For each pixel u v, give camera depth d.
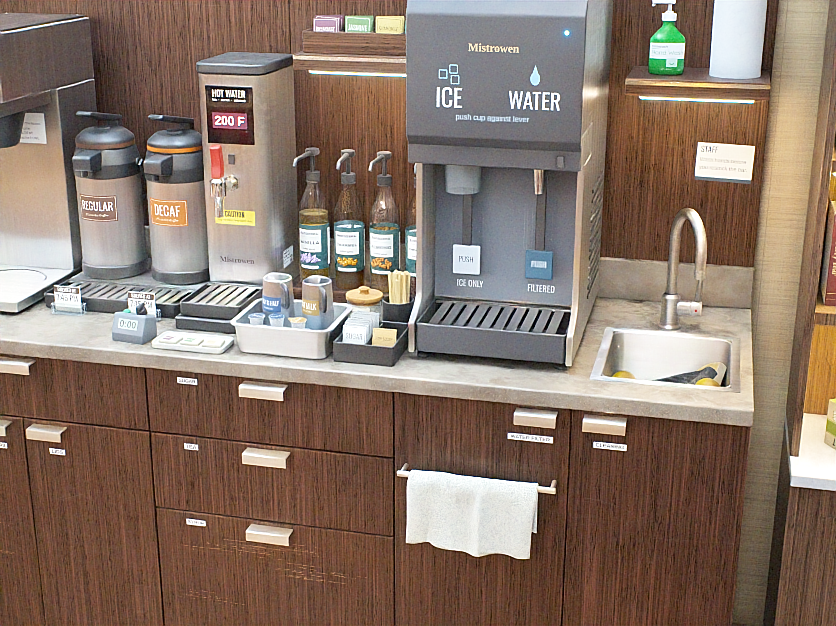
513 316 2.648
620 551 2.557
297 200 3.182
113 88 3.211
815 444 2.862
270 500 2.730
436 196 2.691
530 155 2.421
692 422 2.430
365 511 2.679
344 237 2.949
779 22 2.779
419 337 2.605
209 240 2.935
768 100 2.817
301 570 2.769
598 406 2.447
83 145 2.968
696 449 2.445
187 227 2.971
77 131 3.094
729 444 2.425
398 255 2.960
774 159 2.876
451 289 2.750
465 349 2.588
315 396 2.620
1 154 3.078
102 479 2.825
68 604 2.966
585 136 2.441
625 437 2.475
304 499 2.708
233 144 2.836
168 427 2.736
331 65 2.813
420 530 2.596
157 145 2.919
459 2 2.356
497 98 2.384
